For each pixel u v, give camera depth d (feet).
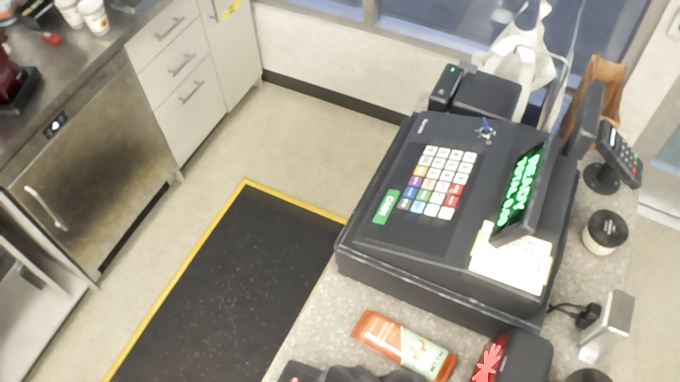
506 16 9.720
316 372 2.728
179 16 5.827
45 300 5.963
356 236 2.981
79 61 4.743
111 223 6.018
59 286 6.079
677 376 5.532
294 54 7.804
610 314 2.658
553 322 3.091
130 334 6.103
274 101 8.409
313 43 7.413
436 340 3.059
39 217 4.839
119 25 5.063
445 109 3.676
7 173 4.260
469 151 3.179
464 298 2.843
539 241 2.702
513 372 2.329
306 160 7.654
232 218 7.047
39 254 6.357
